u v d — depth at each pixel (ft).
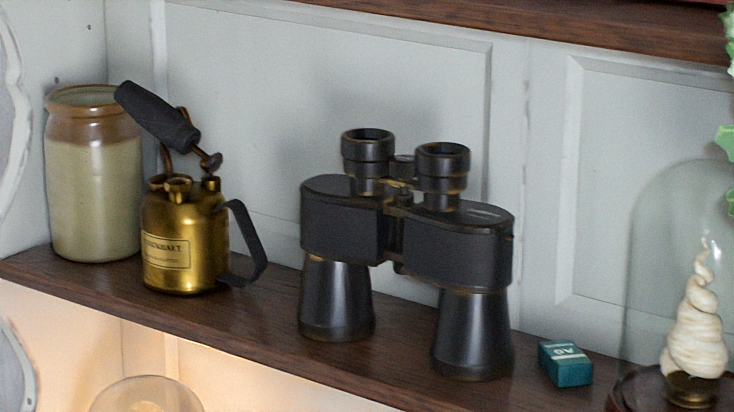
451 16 3.210
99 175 4.180
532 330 3.830
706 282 3.233
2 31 4.214
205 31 4.269
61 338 4.585
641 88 3.496
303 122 4.140
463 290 3.496
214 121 4.341
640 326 3.640
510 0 3.201
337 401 4.342
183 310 3.955
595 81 3.563
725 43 2.857
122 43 4.445
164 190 4.036
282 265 4.272
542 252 3.749
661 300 3.612
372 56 3.938
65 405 4.657
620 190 3.600
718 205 3.457
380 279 4.089
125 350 4.804
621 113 3.544
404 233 3.574
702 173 3.460
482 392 3.497
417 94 3.884
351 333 3.762
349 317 3.754
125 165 4.216
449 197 3.519
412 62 3.867
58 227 4.268
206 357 4.624
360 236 3.640
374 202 3.604
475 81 3.766
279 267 4.256
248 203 4.346
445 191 3.495
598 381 3.557
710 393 3.288
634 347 3.662
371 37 3.924
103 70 4.508
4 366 5.438
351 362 3.651
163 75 4.404
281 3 4.041
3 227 4.304
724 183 3.433
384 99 3.952
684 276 3.558
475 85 3.769
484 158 3.801
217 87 4.299
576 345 3.762
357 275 3.744
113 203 4.221
